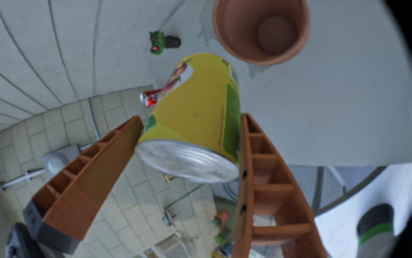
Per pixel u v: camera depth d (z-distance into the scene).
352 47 0.069
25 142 0.714
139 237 1.240
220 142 0.069
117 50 0.556
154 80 0.637
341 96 0.124
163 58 0.523
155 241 1.338
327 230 0.185
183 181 1.604
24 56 0.240
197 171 0.097
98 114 1.128
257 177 0.053
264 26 0.194
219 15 0.166
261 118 0.291
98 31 0.371
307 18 0.069
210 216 1.847
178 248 1.412
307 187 0.755
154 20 0.425
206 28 0.316
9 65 0.207
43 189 0.052
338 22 0.069
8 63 0.195
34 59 0.293
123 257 1.093
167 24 0.429
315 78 0.160
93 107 1.102
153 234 1.336
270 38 0.197
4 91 0.284
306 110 0.196
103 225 1.053
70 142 0.974
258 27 0.204
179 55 0.444
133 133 0.098
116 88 1.145
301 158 0.226
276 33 0.182
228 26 0.179
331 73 0.128
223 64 0.109
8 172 0.563
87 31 0.337
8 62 0.192
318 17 0.099
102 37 0.417
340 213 0.157
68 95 0.806
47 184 0.054
